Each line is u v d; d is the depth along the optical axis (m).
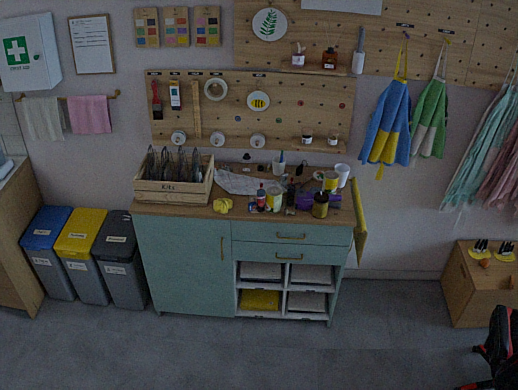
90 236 2.300
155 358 2.285
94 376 2.150
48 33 1.792
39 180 2.456
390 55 1.828
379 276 2.796
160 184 1.923
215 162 2.287
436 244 2.602
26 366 2.137
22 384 2.036
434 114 1.971
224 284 2.258
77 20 1.803
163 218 1.983
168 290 2.326
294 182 2.157
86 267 2.308
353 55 1.814
